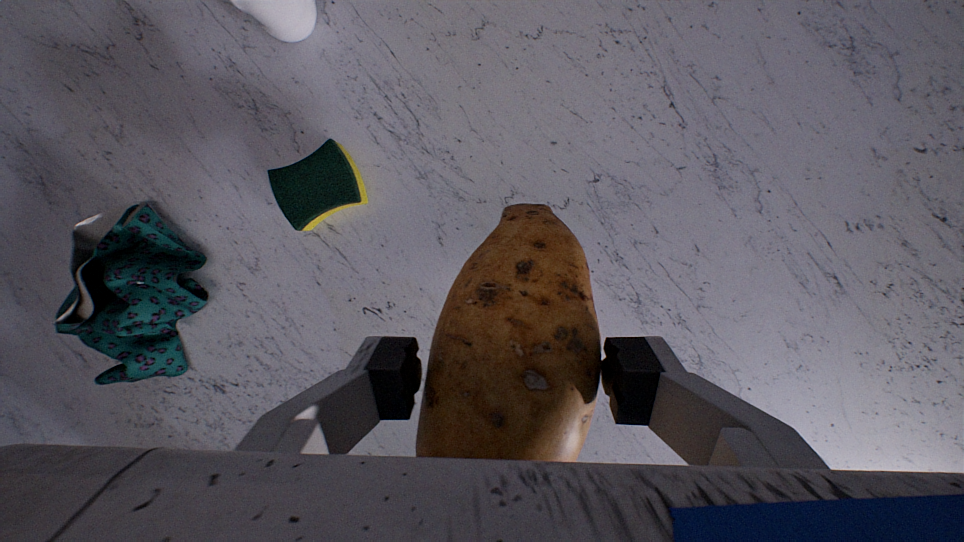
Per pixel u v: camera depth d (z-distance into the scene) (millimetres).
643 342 92
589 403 91
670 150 353
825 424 376
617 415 89
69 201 425
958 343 352
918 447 370
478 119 366
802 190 347
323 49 371
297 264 408
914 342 356
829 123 336
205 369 439
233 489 50
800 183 346
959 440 365
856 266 352
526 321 90
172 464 55
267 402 437
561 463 53
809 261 355
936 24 317
